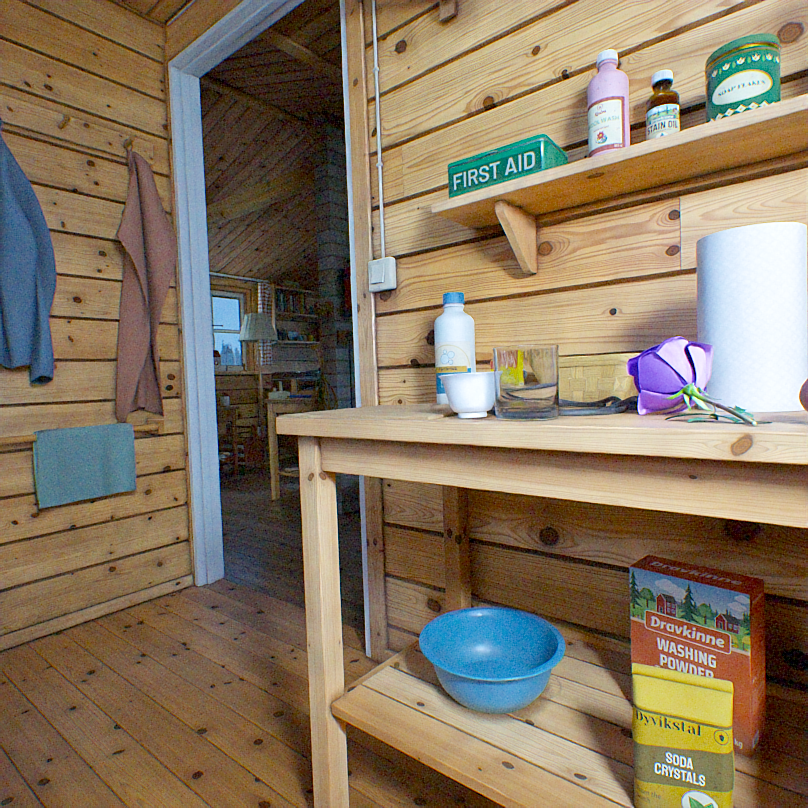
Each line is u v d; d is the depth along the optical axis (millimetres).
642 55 962
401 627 1407
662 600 799
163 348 1988
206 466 2066
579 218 1066
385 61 1339
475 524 1243
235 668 1448
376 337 1408
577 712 836
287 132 3319
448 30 1218
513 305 1151
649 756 629
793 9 823
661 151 804
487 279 1188
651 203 966
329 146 2995
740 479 499
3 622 1604
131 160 1823
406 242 1328
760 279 644
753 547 894
